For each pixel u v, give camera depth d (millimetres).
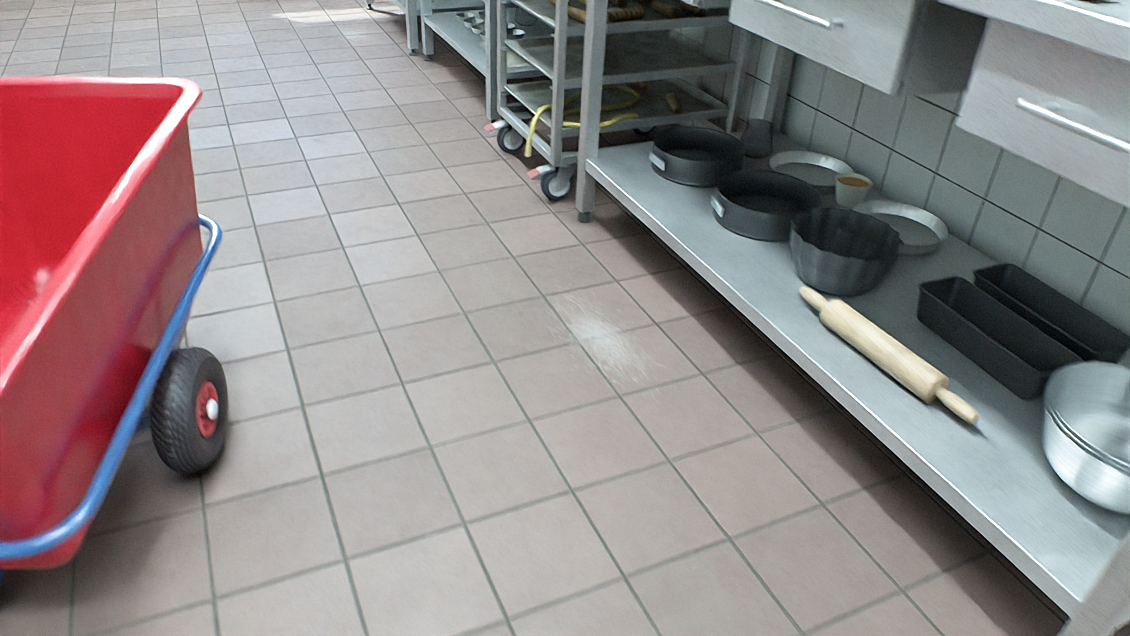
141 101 1408
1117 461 1049
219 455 1438
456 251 2086
